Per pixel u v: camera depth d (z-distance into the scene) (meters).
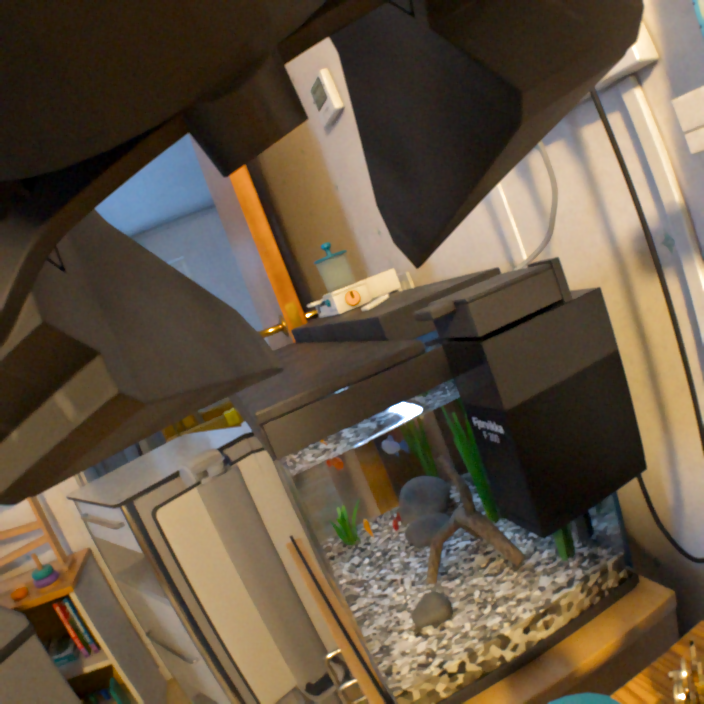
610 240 0.519
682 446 0.520
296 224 1.615
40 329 0.054
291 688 1.225
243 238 1.313
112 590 1.827
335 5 0.054
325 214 1.331
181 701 1.706
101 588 1.720
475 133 0.077
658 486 0.577
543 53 0.062
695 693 0.276
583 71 0.064
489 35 0.065
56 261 0.068
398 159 0.105
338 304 0.864
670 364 0.501
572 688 0.478
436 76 0.076
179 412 0.089
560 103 0.069
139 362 0.072
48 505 1.768
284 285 1.123
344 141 1.042
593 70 0.065
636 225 0.477
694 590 0.559
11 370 0.056
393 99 0.091
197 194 5.370
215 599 1.150
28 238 0.054
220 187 1.392
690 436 0.504
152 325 0.084
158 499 1.213
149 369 0.073
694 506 0.526
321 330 0.814
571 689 0.478
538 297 0.415
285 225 1.743
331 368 0.506
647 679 0.335
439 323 0.457
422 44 0.073
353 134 0.990
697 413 0.415
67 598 1.537
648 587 0.535
